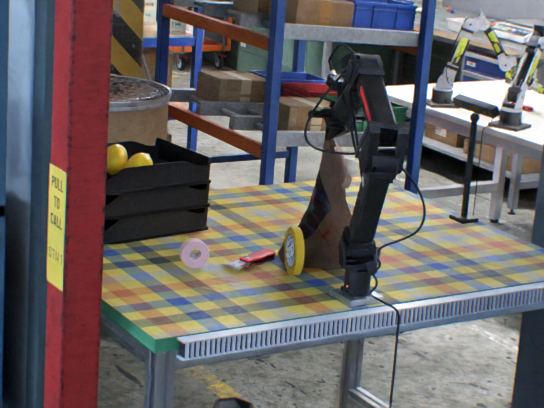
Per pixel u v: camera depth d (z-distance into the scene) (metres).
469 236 3.734
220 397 4.837
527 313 4.159
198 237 3.551
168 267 3.298
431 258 3.516
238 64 9.777
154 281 3.192
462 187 7.088
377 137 2.930
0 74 2.773
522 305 3.343
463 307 3.245
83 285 2.255
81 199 2.212
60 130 2.198
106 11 2.150
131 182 3.432
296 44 6.041
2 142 2.814
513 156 7.413
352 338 3.137
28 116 2.859
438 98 6.295
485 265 3.490
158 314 2.983
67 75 2.157
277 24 4.899
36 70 2.791
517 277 3.413
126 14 6.029
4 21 2.749
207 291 3.150
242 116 5.295
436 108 6.265
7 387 3.095
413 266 3.440
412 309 3.157
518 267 3.493
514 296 3.321
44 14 2.732
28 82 2.844
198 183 3.562
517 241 3.719
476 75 7.568
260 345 2.956
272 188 4.079
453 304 3.222
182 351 2.862
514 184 7.424
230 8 5.449
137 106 5.226
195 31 6.758
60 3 2.158
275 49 4.922
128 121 5.230
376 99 3.003
